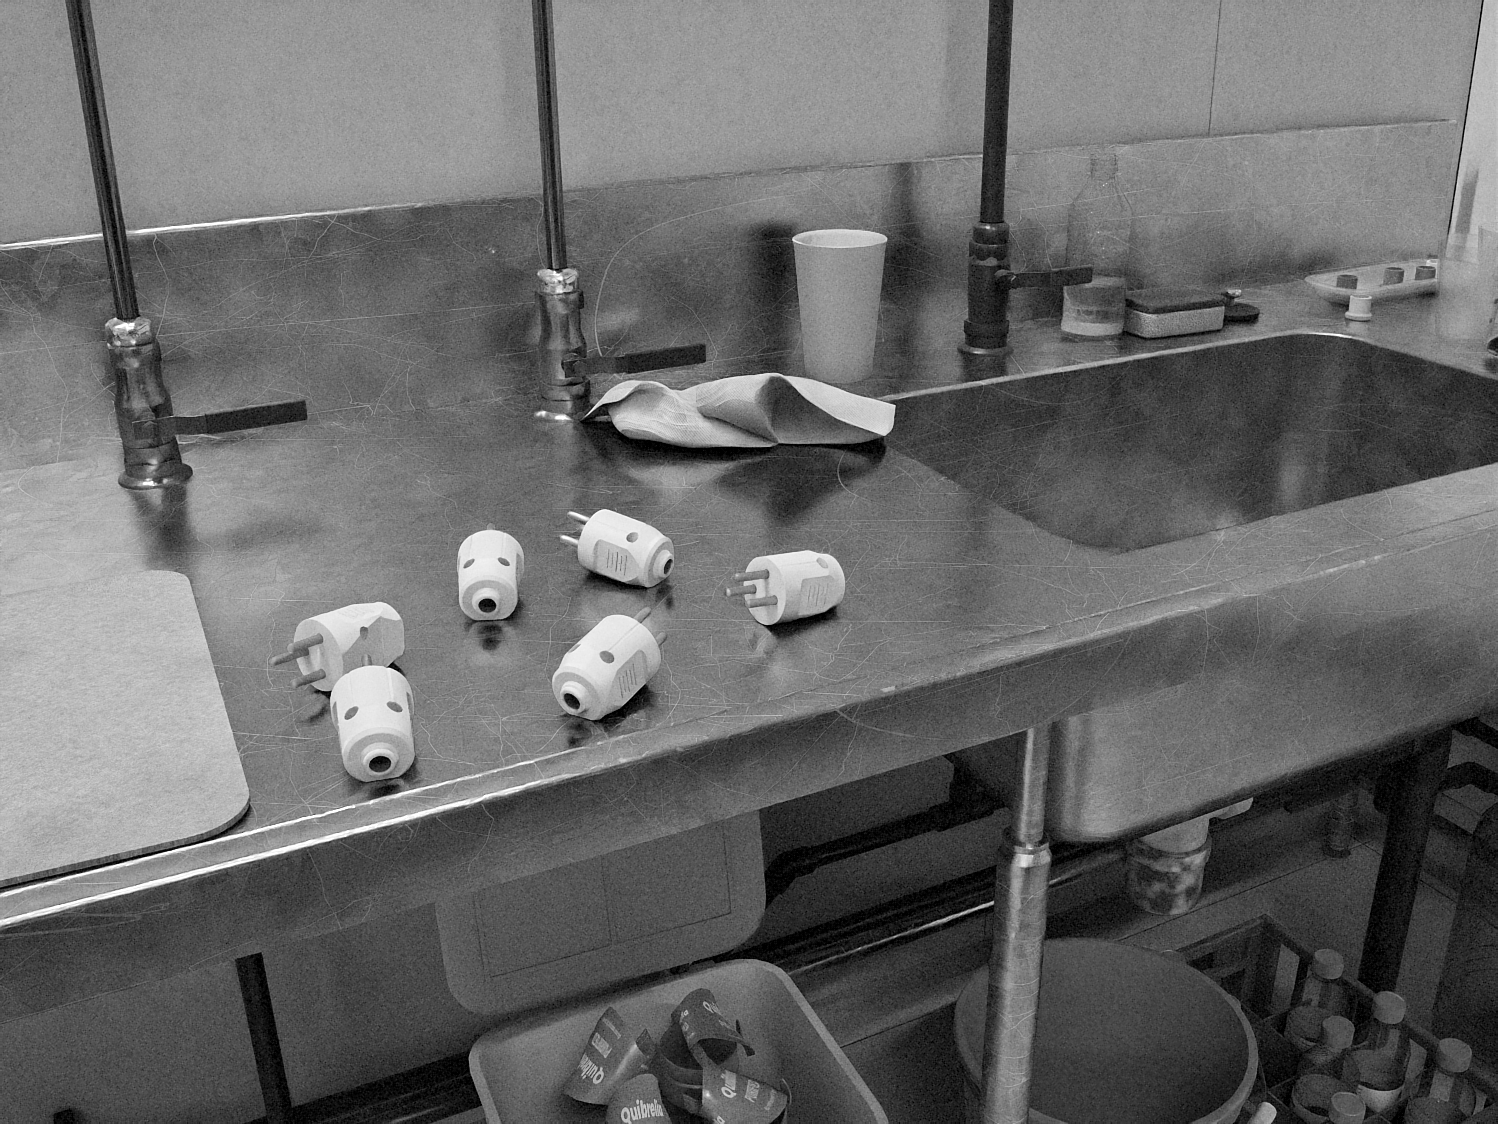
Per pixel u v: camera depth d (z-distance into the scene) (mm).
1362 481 1410
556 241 1111
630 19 1187
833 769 713
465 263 1165
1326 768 1096
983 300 1311
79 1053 1273
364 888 613
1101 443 1336
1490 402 1267
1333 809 1939
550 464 1058
